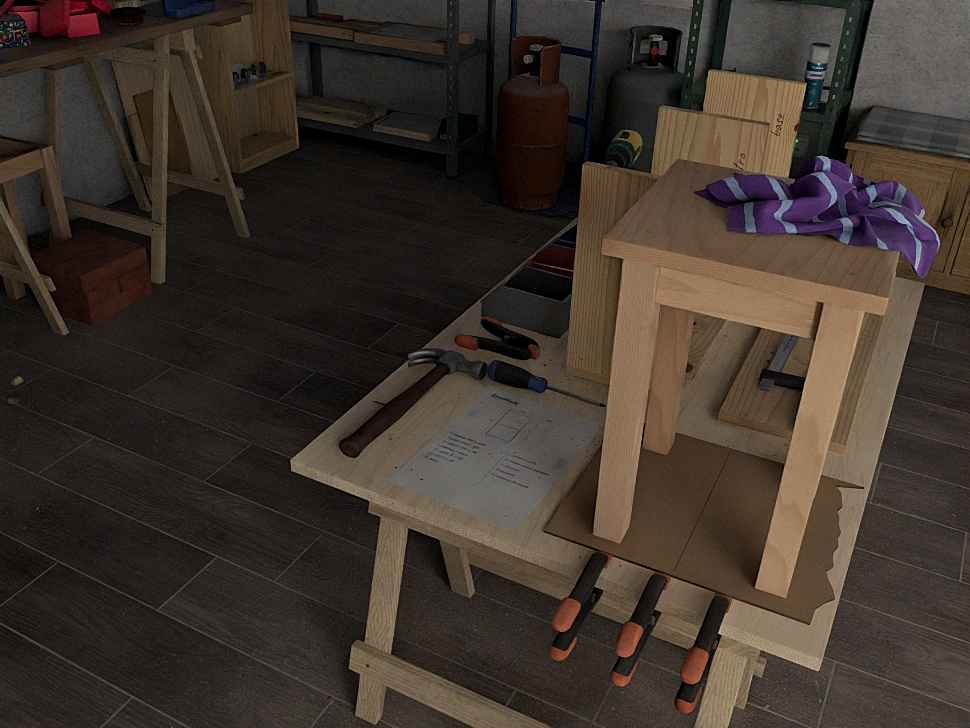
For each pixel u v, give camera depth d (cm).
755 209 104.2
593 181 142.3
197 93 294.7
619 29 360.5
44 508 206.0
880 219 107.1
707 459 141.1
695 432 147.7
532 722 144.9
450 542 143.5
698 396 156.6
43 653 171.5
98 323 277.3
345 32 382.5
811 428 104.1
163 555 194.5
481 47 379.1
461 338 167.5
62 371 254.4
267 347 268.0
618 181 140.3
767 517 129.9
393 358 264.6
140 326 276.4
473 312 179.8
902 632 181.4
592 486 134.8
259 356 263.6
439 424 147.7
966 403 252.3
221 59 364.3
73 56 239.6
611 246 102.2
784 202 103.8
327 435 144.4
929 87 319.1
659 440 140.9
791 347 165.5
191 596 184.9
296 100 421.6
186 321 279.8
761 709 165.2
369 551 197.3
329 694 165.8
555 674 170.8
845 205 107.5
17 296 288.8
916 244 104.2
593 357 157.2
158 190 290.6
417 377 159.4
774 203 103.8
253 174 387.3
